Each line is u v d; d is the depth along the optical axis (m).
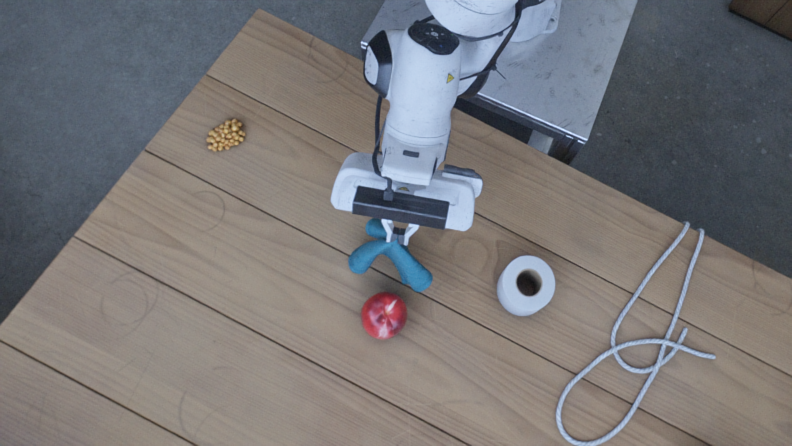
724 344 1.174
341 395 1.035
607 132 2.211
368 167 0.948
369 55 0.963
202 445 0.976
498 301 1.137
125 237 1.076
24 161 1.852
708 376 1.146
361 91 1.255
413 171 0.873
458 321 1.111
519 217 1.206
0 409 0.952
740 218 2.164
